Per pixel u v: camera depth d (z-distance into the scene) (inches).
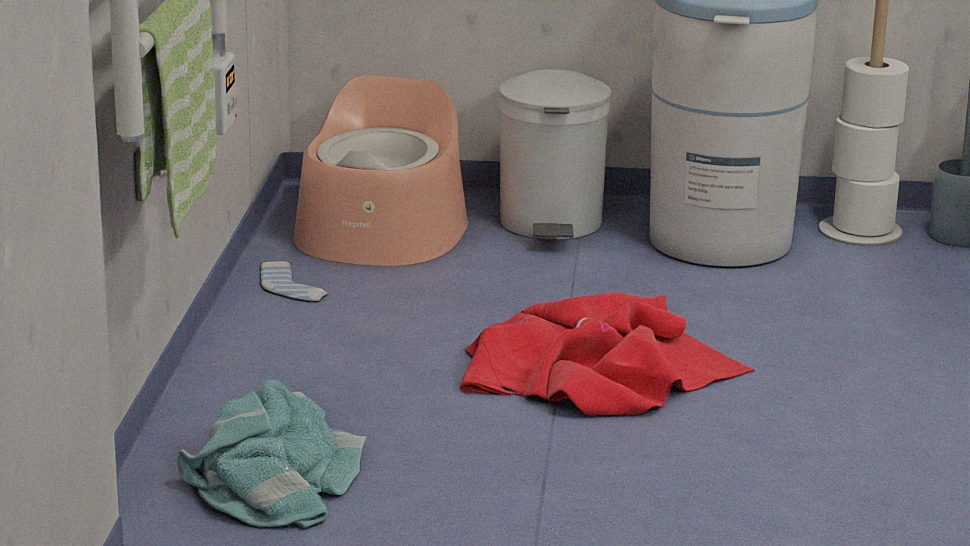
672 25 129.40
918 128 142.48
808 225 141.68
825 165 144.15
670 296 129.19
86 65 87.28
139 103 92.30
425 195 133.07
